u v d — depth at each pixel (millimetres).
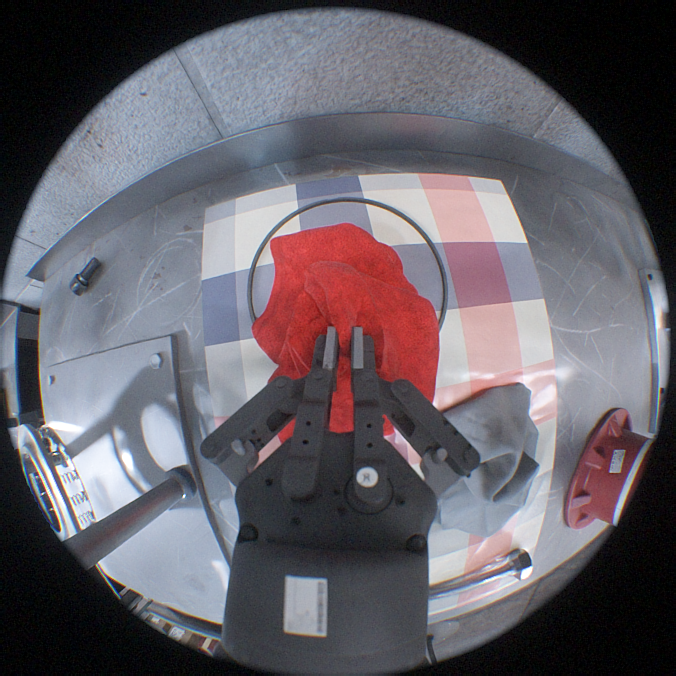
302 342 171
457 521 189
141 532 204
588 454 188
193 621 988
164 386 216
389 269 202
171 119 142
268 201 237
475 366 215
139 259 243
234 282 231
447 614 186
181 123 153
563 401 207
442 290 222
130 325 236
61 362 241
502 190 228
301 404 110
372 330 160
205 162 209
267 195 238
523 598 881
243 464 100
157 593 204
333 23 76
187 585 195
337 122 191
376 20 71
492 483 157
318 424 102
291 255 208
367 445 96
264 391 121
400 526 73
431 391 201
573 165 189
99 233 242
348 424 202
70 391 224
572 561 873
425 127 196
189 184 236
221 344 227
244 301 229
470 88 136
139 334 235
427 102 170
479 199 228
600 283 214
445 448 94
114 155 146
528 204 227
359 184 234
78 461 215
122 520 106
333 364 134
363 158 239
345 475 90
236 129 189
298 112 184
